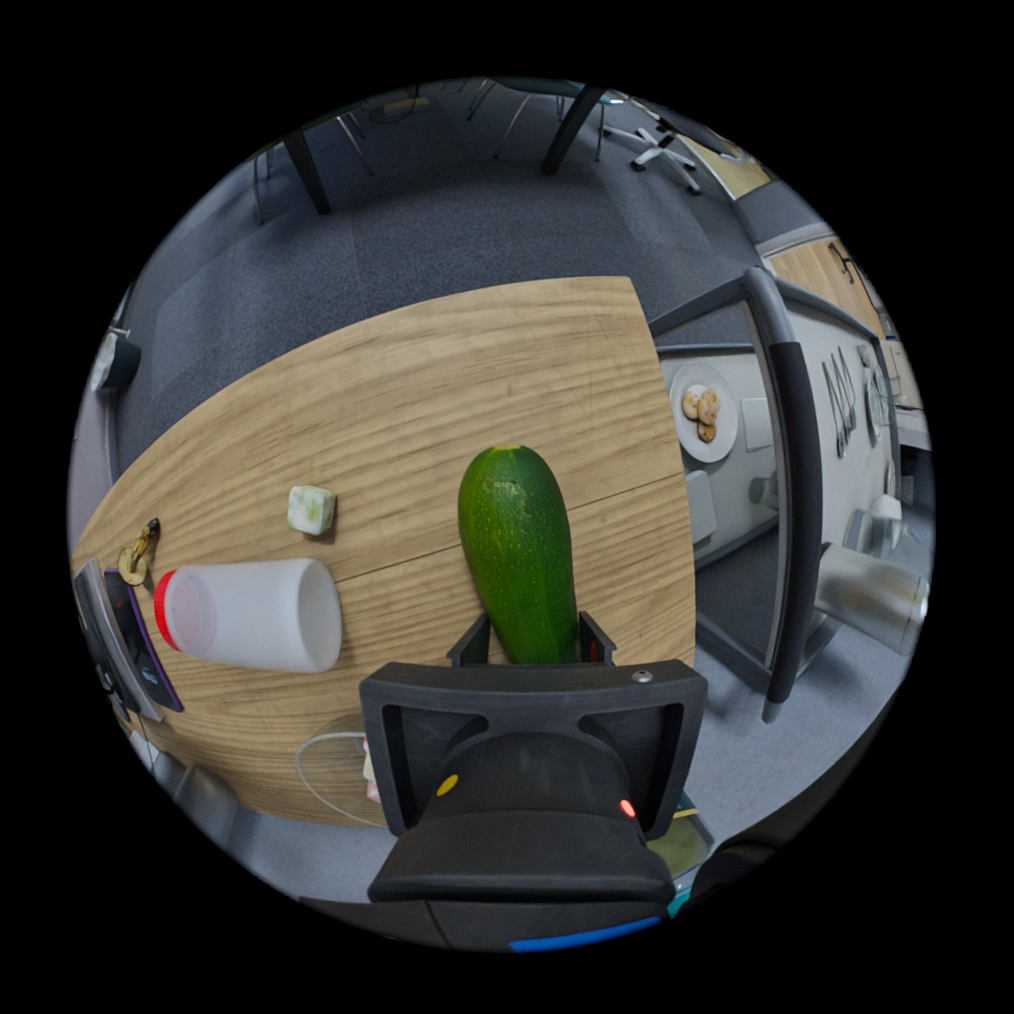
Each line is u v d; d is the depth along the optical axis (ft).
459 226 2.557
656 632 0.715
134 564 0.409
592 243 2.791
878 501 0.813
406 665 0.313
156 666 0.486
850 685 0.567
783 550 0.745
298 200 2.059
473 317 0.533
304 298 2.451
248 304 2.308
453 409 0.558
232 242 1.979
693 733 0.228
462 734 0.272
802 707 0.682
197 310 2.115
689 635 0.740
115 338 1.082
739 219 2.894
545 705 0.248
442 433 0.563
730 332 3.236
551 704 0.247
